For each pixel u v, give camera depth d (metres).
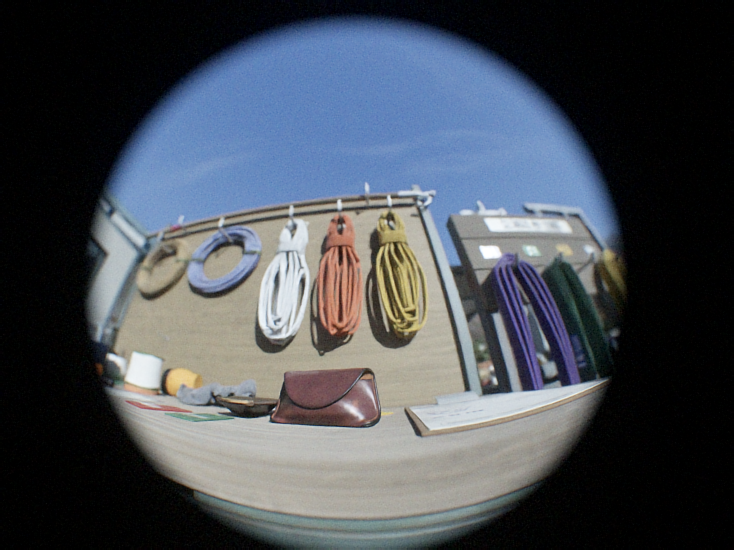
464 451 0.096
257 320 0.672
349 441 0.149
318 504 0.086
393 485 0.090
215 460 0.098
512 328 0.459
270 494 0.089
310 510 0.084
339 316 0.595
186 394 0.342
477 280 0.618
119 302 2.738
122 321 0.701
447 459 0.094
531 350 0.416
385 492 0.088
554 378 0.573
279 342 0.592
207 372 0.584
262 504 0.085
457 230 0.732
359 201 0.907
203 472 0.093
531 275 0.526
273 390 0.551
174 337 0.656
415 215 0.876
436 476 0.090
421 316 0.636
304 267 0.718
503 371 0.489
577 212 1.298
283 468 0.098
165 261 0.881
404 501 0.084
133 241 1.592
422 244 0.787
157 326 0.685
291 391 0.255
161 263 0.878
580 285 0.482
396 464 0.096
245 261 0.762
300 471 0.097
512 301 0.489
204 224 0.944
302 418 0.233
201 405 0.360
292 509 0.084
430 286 0.688
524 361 0.409
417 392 0.523
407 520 0.090
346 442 0.146
